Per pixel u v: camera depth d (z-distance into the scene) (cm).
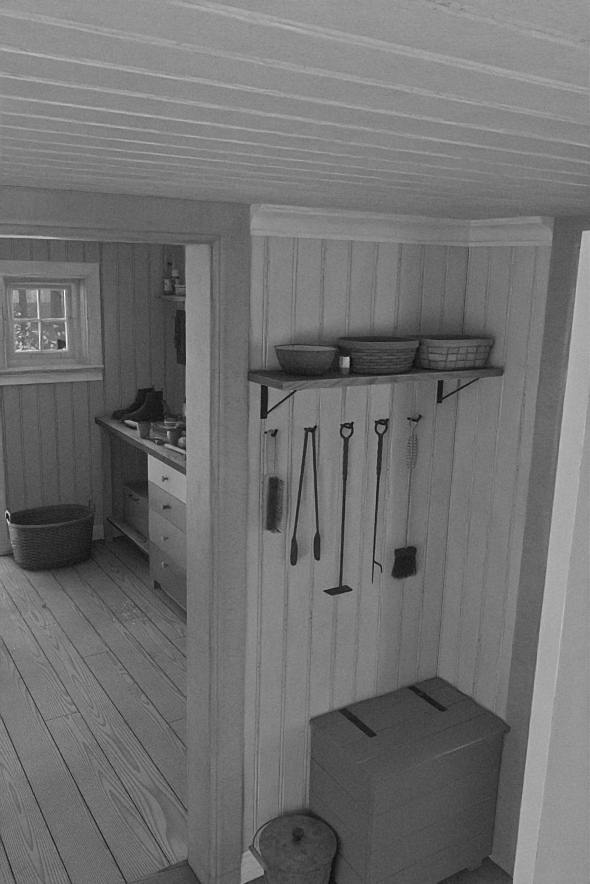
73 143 101.7
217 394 196.6
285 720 233.2
